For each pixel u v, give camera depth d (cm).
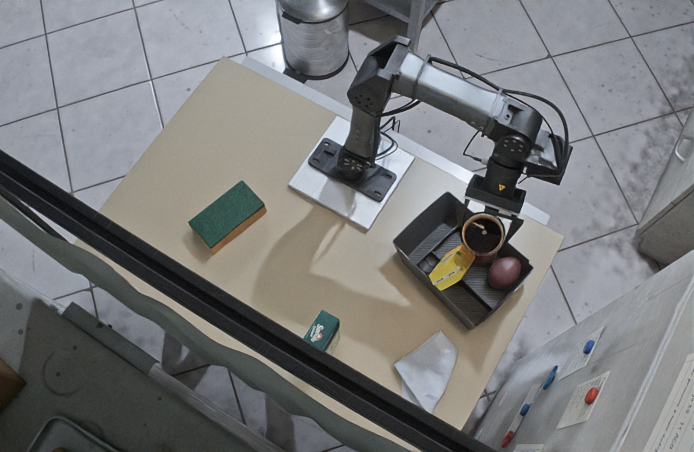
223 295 57.2
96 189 228.1
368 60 105.1
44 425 112.7
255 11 256.0
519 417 147.0
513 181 108.7
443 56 250.6
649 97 247.3
